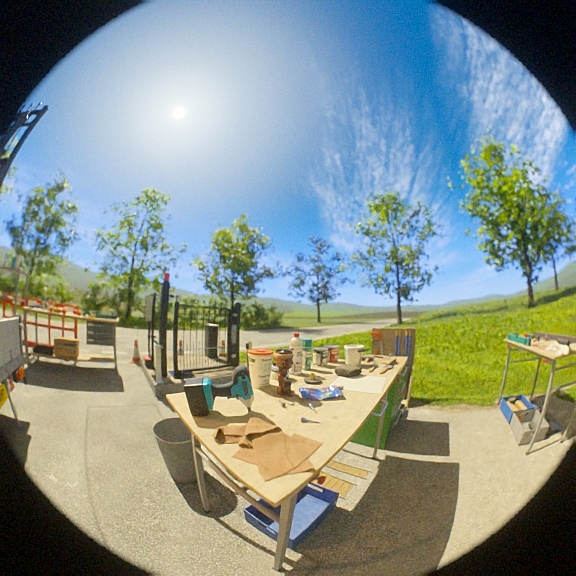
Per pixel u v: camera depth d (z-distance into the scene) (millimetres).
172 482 598
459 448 732
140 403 1465
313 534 355
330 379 925
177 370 2270
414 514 331
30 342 1087
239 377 547
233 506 535
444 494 377
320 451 349
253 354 798
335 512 506
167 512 343
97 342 1838
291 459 314
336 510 521
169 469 638
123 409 1221
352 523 400
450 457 685
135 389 1747
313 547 263
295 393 740
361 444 1171
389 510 430
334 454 336
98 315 1987
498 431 643
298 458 318
